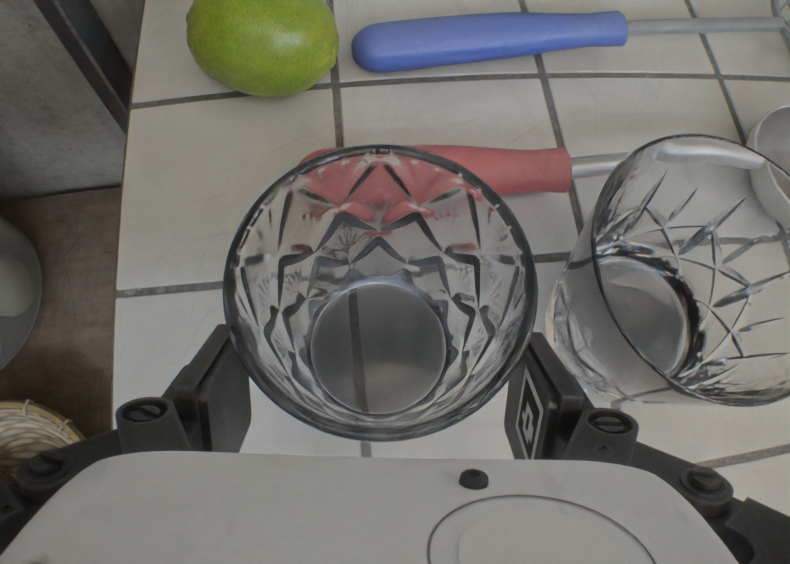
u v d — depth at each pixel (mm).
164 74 267
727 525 92
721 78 279
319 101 264
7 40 324
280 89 237
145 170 251
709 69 279
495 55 260
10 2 295
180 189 248
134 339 227
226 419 135
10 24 312
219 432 128
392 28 254
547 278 240
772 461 218
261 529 68
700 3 294
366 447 218
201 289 236
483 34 254
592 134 263
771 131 253
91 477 79
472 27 254
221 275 237
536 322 234
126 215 244
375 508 73
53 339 466
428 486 80
